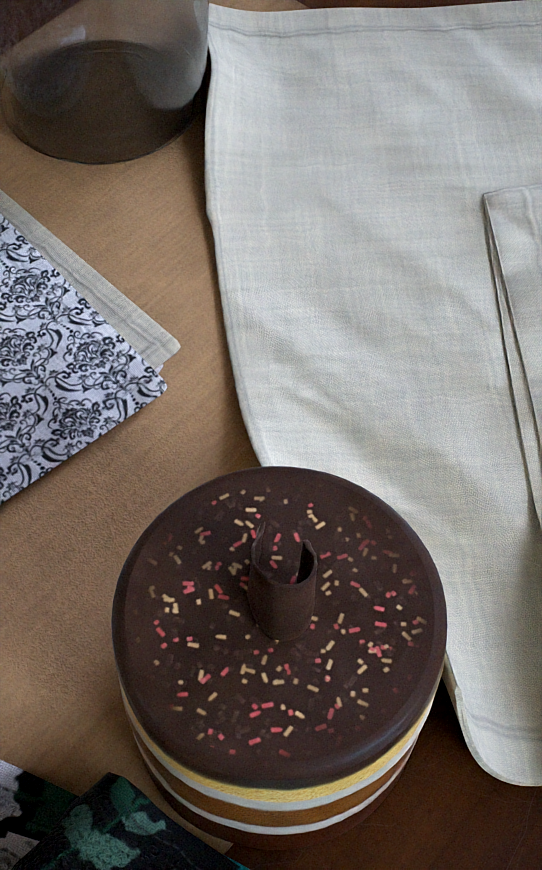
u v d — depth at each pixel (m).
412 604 0.285
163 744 0.269
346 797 0.289
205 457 0.394
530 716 0.349
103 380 0.405
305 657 0.277
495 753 0.333
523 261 0.435
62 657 0.356
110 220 0.450
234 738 0.267
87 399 0.401
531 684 0.355
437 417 0.401
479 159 0.466
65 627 0.361
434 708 0.353
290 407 0.401
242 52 0.491
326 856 0.330
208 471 0.391
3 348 0.412
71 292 0.425
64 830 0.303
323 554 0.292
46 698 0.349
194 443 0.397
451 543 0.375
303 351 0.415
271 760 0.264
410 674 0.275
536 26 0.516
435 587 0.288
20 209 0.448
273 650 0.278
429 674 0.276
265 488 0.302
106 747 0.341
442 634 0.282
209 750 0.265
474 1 0.528
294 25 0.508
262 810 0.286
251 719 0.269
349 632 0.281
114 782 0.317
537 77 0.497
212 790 0.282
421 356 0.414
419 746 0.347
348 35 0.505
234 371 0.409
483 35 0.512
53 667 0.354
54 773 0.337
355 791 0.287
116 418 0.397
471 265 0.437
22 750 0.340
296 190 0.456
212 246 0.444
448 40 0.508
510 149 0.469
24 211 0.448
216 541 0.294
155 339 0.416
